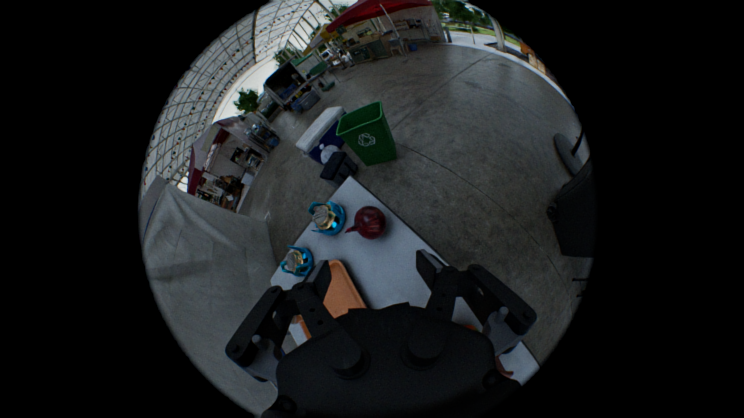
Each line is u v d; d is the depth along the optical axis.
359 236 0.347
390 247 0.303
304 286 0.073
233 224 1.337
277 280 0.450
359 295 0.275
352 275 0.321
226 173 4.485
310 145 1.343
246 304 0.807
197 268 0.533
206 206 1.022
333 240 0.380
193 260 0.519
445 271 0.073
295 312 0.066
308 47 3.231
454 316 0.192
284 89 3.433
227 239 1.084
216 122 1.690
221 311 0.525
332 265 0.337
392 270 0.284
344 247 0.357
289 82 3.866
